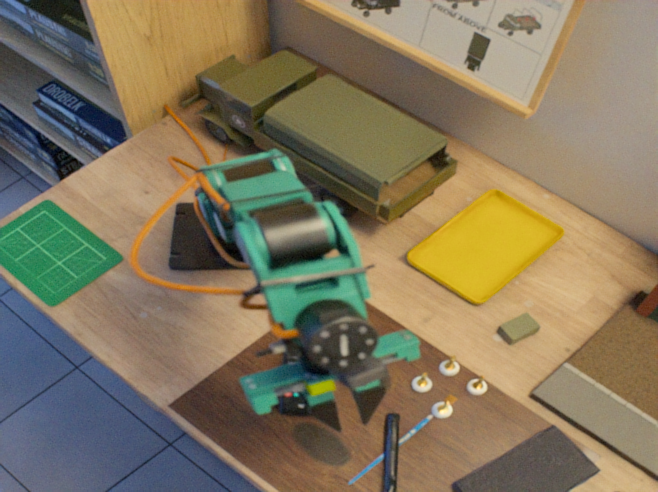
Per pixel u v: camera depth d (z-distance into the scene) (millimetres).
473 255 1217
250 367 1124
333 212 726
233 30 1367
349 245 704
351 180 1141
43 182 2229
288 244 716
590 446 1057
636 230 1217
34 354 1945
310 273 711
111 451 1813
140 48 1241
